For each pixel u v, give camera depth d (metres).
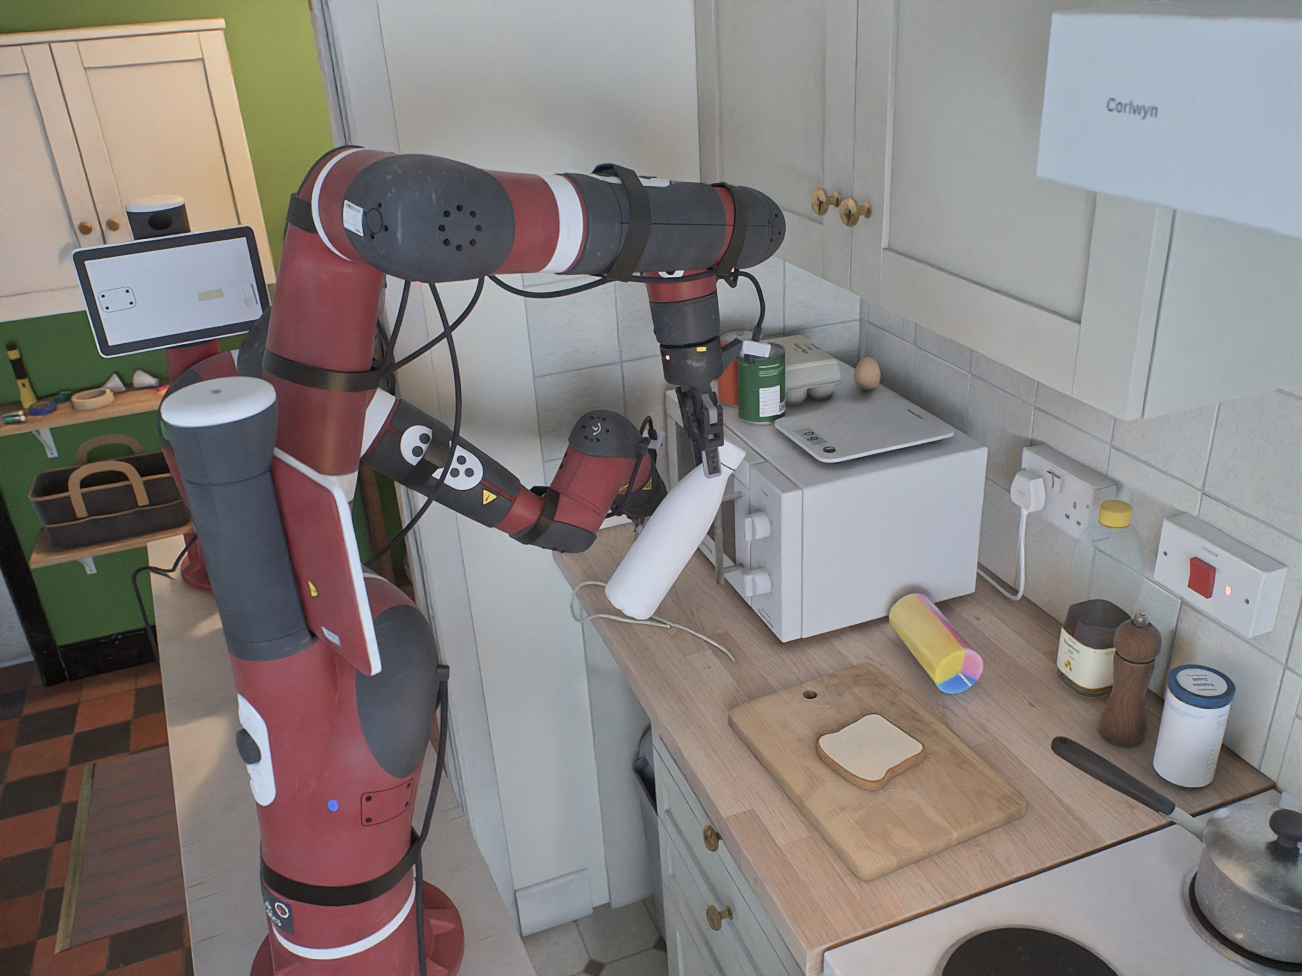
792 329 1.906
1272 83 0.607
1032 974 1.044
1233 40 0.625
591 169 1.673
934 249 1.182
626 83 1.639
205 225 2.666
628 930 2.260
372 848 0.948
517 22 1.550
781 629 1.551
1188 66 0.658
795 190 1.456
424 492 1.339
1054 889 1.145
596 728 2.097
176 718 1.458
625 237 1.000
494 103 1.584
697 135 1.710
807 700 1.429
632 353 1.817
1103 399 0.971
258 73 2.746
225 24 2.677
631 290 1.771
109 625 3.192
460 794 2.110
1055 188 0.985
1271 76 0.607
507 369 1.758
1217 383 0.970
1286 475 1.165
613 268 1.015
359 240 0.912
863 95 1.238
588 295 1.748
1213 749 1.240
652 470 1.515
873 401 1.674
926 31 1.117
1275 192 0.619
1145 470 1.361
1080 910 1.119
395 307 1.637
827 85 1.308
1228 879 1.041
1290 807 1.206
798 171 1.437
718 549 1.611
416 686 0.943
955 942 1.087
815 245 1.419
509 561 1.905
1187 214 0.879
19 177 2.489
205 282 1.630
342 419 1.049
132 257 1.573
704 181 1.721
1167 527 1.294
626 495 1.447
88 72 2.453
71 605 3.129
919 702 1.443
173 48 2.485
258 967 1.069
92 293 1.567
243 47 2.711
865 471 1.495
